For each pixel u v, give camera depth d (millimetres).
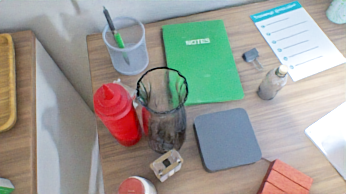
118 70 554
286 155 483
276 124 510
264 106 527
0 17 536
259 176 467
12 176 420
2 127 434
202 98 522
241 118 485
